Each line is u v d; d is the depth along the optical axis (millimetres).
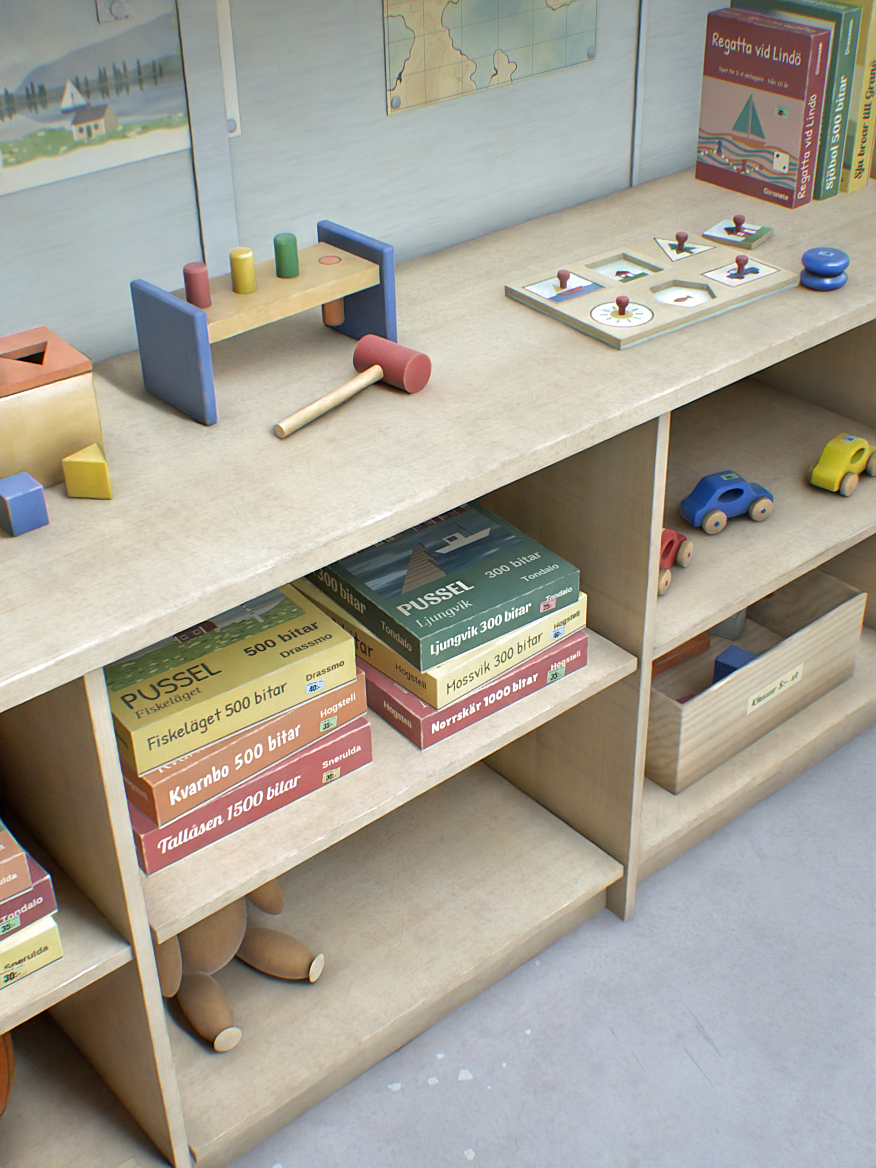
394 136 1753
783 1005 1859
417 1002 1745
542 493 1769
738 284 1726
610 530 1698
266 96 1617
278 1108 1701
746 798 2135
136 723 1394
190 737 1429
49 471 1383
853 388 2199
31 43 1423
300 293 1507
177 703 1418
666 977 1899
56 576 1265
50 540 1313
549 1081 1771
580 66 1899
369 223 1783
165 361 1495
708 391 1579
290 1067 1672
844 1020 1838
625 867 1928
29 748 1404
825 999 1865
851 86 1926
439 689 1576
